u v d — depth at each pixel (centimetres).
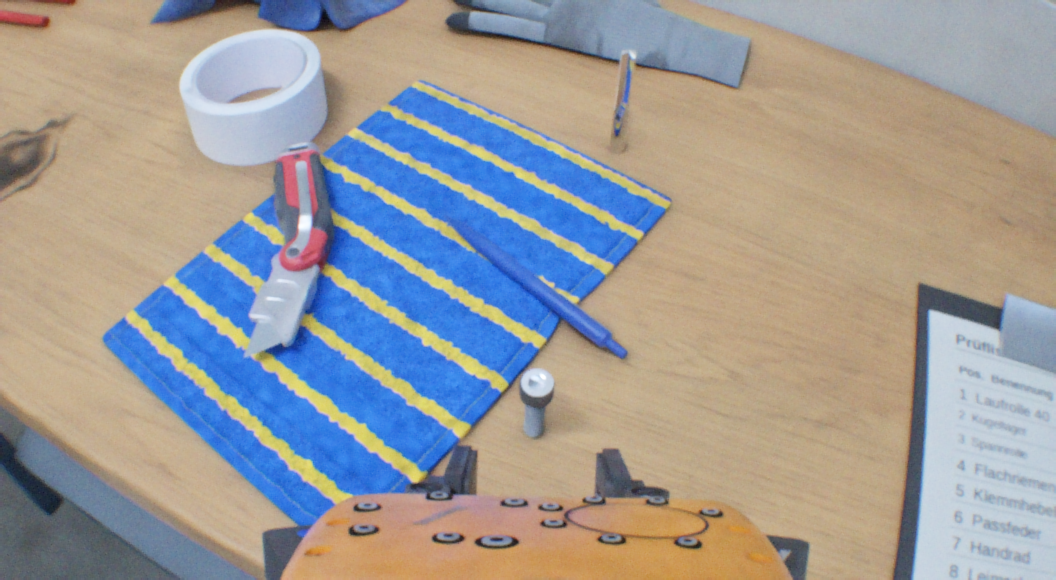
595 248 49.8
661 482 40.5
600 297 48.0
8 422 137.0
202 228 50.8
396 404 42.6
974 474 40.0
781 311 47.7
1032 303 45.9
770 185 54.6
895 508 39.3
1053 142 60.1
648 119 58.5
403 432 41.6
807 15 66.1
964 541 37.4
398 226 50.6
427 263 48.8
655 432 42.4
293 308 44.7
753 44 65.6
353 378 43.6
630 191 53.0
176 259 49.1
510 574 13.2
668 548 14.8
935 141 58.8
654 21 64.1
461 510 17.4
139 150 55.7
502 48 63.7
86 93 60.3
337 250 49.2
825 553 37.9
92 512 108.3
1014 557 36.6
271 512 38.8
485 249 48.4
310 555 14.8
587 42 62.6
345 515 17.1
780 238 51.4
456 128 56.6
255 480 39.4
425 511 17.3
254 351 43.1
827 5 64.5
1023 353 44.8
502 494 40.0
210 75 56.1
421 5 67.7
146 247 49.7
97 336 45.1
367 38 64.4
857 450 41.6
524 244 49.9
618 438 42.1
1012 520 38.0
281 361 44.1
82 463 42.7
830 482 40.4
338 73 61.3
